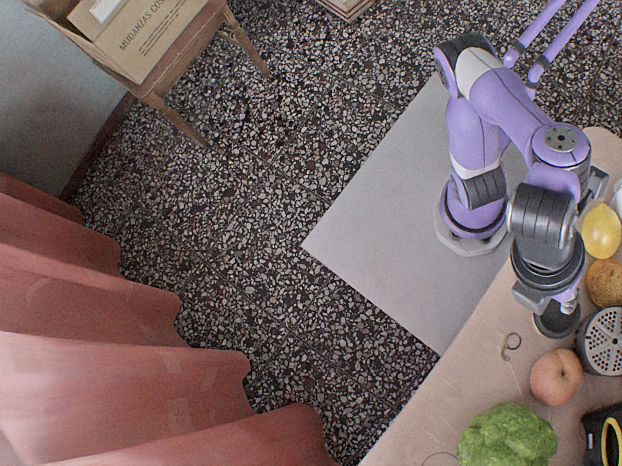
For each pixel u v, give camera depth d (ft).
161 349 3.455
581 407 1.890
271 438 3.247
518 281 1.264
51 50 4.651
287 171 5.333
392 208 2.988
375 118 5.200
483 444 1.671
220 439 2.715
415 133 3.061
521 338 2.059
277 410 3.993
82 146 5.921
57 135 5.451
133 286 4.416
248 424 3.239
